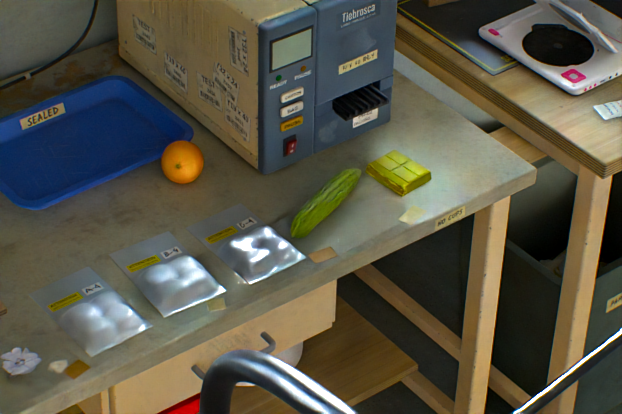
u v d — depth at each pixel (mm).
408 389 3225
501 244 2648
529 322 2955
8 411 2098
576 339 2753
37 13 2707
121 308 2230
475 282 2693
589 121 2566
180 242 2381
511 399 2966
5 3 2656
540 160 3111
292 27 2372
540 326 2931
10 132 2566
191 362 2294
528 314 2947
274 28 2350
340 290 3456
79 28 2780
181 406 2706
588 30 2663
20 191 2463
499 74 2666
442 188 2500
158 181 2495
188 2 2493
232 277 2322
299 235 2381
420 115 2654
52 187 2473
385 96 2541
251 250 2338
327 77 2473
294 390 1408
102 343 2196
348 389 2935
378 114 2592
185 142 2467
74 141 2569
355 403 2928
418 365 3280
